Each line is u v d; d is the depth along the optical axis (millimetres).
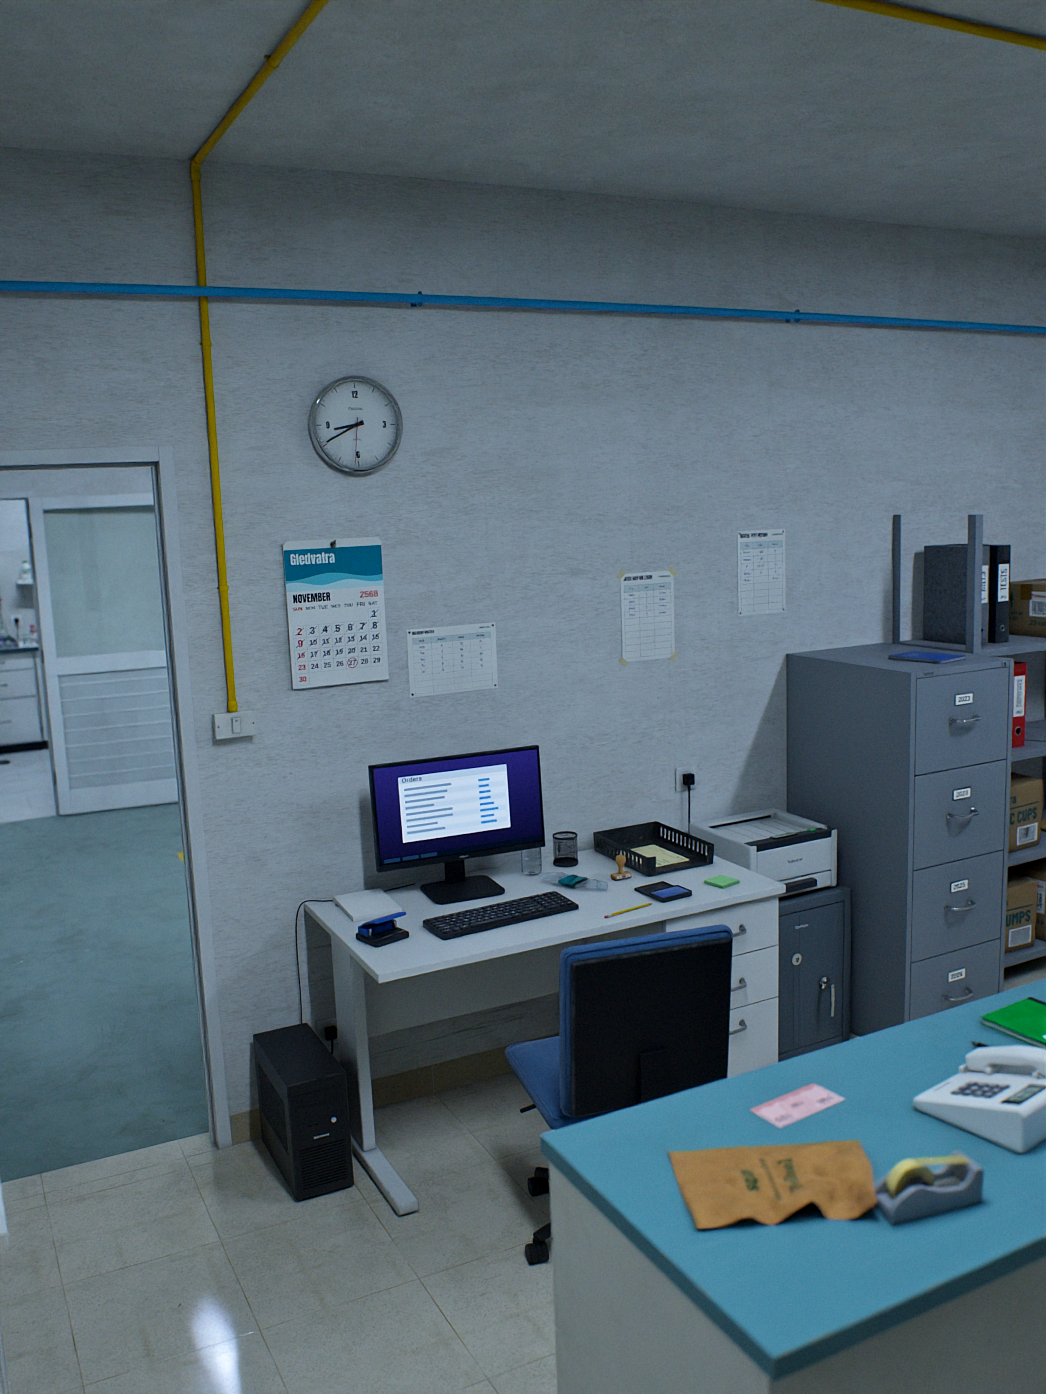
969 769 3946
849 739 4065
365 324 3480
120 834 7218
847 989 4095
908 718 3804
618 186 3681
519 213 3652
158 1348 2712
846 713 4065
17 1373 2633
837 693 4096
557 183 3620
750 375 4108
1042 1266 1620
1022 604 4561
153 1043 4332
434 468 3632
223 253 3274
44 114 2769
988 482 4679
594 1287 1808
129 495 7588
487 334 3655
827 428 4286
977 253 4511
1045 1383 1662
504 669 3824
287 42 2360
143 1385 2592
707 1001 2802
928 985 3989
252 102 2770
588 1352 1851
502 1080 3968
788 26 2426
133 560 7768
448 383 3618
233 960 3540
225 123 2845
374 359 3505
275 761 3523
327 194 3381
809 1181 1712
